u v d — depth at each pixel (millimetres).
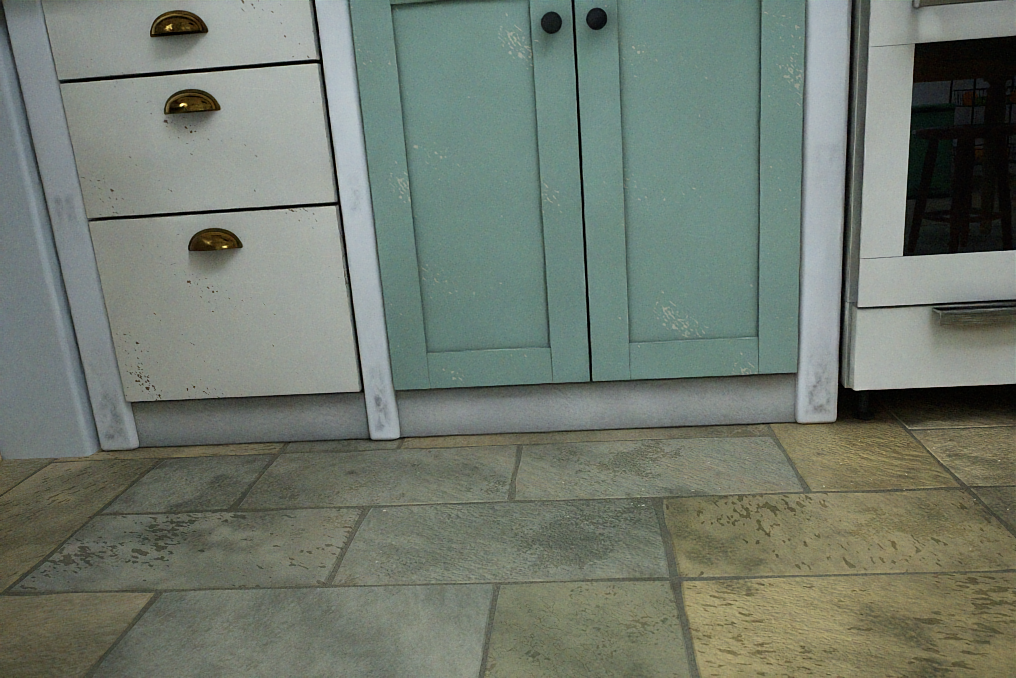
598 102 1390
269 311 1534
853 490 1271
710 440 1492
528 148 1426
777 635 939
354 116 1433
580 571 1099
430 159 1444
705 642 936
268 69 1414
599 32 1359
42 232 1527
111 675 956
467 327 1523
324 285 1512
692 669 896
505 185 1447
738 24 1348
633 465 1412
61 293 1573
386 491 1382
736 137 1396
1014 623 930
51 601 1121
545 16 1330
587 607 1018
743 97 1378
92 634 1039
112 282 1541
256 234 1496
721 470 1369
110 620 1066
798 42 1341
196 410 1626
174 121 1451
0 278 1548
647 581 1065
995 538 1106
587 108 1393
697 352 1496
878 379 1443
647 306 1487
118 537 1290
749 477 1336
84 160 1481
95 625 1058
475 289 1502
